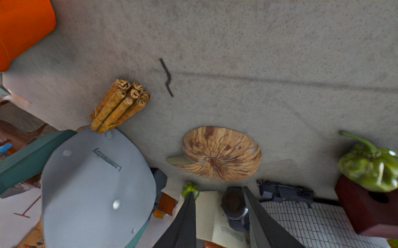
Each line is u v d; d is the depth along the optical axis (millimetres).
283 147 151
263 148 159
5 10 72
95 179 157
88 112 186
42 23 94
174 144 195
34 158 118
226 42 91
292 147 148
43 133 2187
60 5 98
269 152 162
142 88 132
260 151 159
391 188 103
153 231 3424
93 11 96
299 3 71
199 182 276
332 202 203
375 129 112
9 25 75
